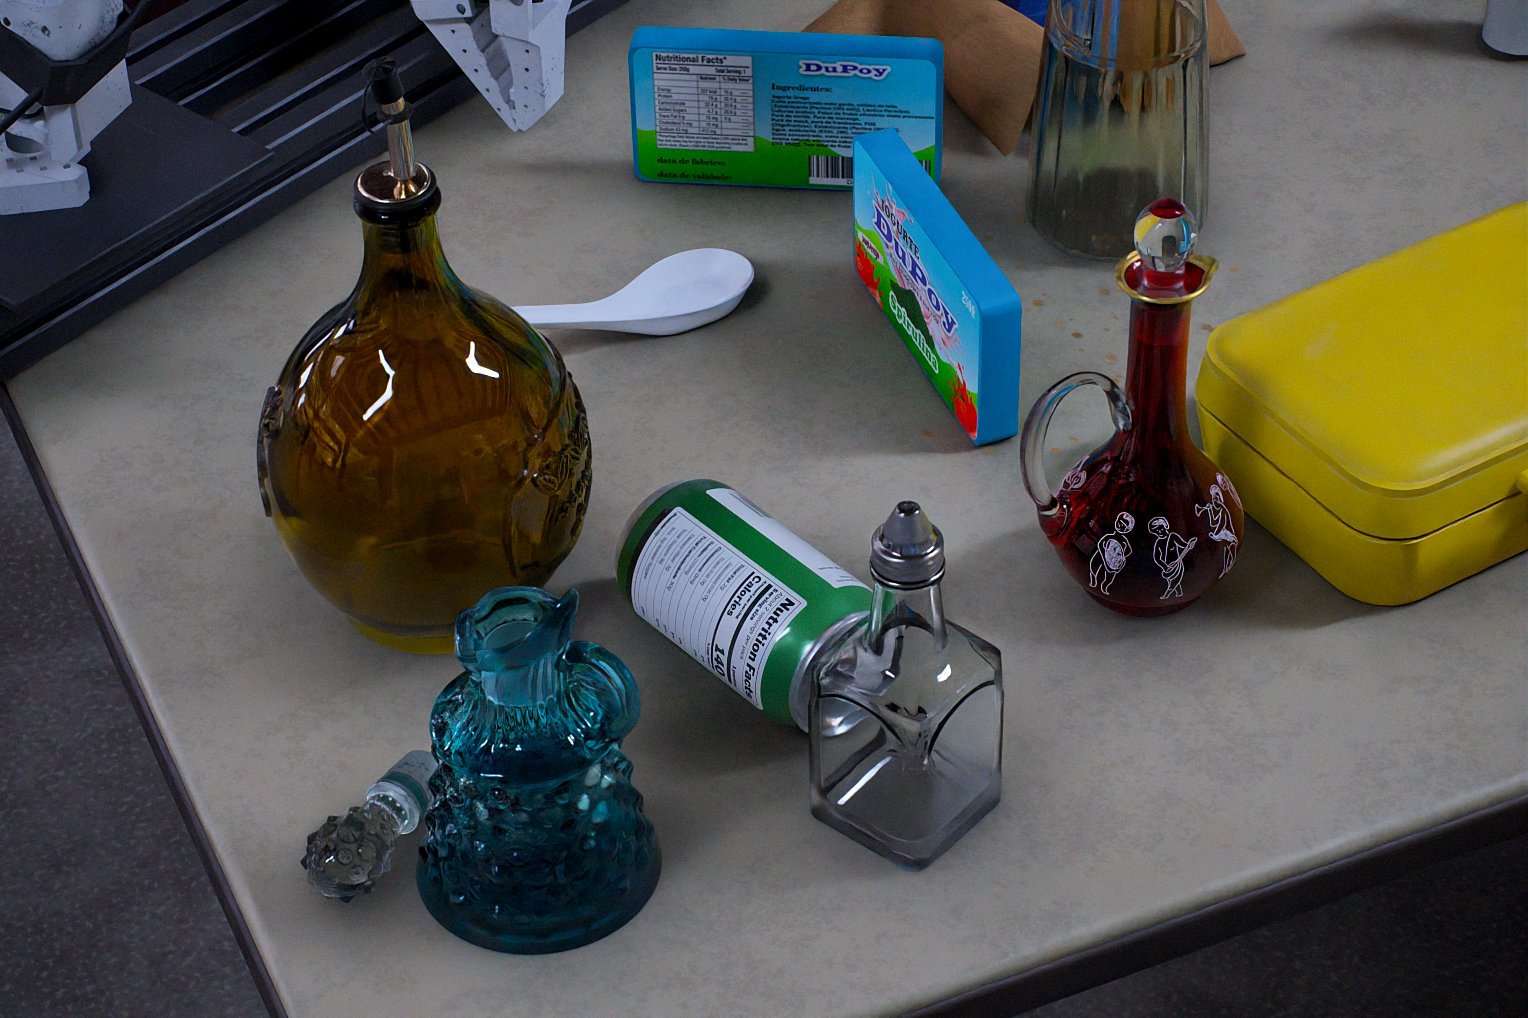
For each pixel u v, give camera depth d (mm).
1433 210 1599
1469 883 2279
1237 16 1742
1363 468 1334
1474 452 1339
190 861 2323
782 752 1316
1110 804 1289
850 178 1617
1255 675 1344
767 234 1596
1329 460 1345
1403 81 1689
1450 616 1370
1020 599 1384
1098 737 1318
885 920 1244
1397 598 1368
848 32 1683
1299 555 1395
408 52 1655
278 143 1596
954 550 1410
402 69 1645
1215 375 1397
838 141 1604
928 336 1488
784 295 1556
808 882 1260
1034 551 1408
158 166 1569
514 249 1591
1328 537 1365
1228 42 1701
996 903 1249
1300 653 1354
